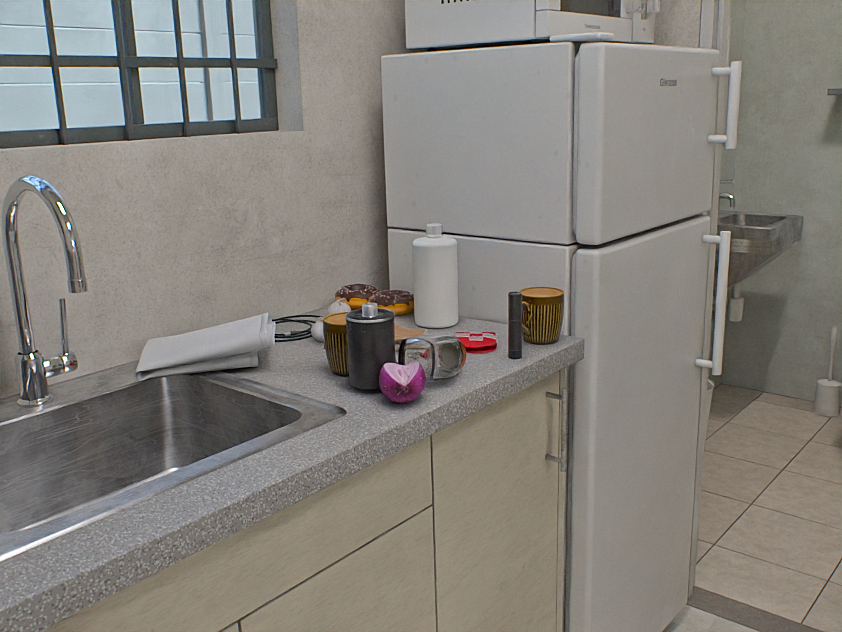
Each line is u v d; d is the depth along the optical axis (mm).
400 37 1935
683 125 1743
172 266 1553
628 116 1549
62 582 813
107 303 1462
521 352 1459
